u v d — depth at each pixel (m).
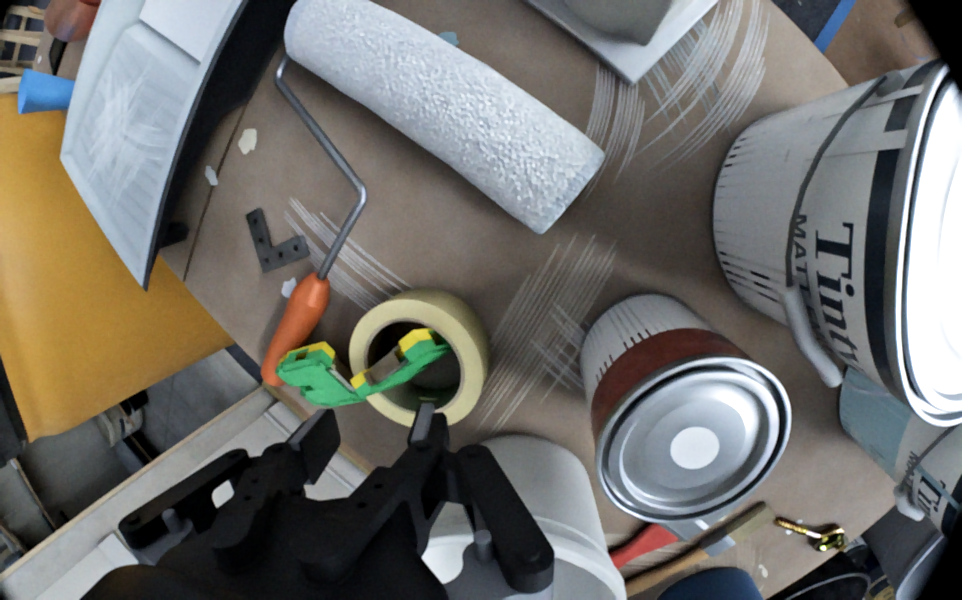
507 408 0.290
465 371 0.247
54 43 0.320
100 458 1.971
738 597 0.240
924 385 0.066
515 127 0.170
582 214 0.233
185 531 0.082
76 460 1.681
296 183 0.279
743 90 0.177
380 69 0.176
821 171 0.098
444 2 0.209
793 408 0.225
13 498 1.101
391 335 0.297
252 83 0.252
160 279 0.682
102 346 0.558
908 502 0.118
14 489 1.104
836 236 0.092
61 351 0.455
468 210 0.252
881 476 0.209
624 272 0.237
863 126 0.074
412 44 0.170
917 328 0.067
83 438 1.685
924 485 0.102
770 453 0.130
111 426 1.689
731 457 0.140
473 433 0.306
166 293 0.708
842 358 0.114
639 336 0.178
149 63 0.247
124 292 0.589
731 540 0.261
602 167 0.220
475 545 0.075
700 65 0.181
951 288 0.058
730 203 0.180
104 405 0.652
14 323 0.354
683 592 0.285
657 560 0.303
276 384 0.313
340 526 0.072
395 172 0.256
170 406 1.814
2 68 1.029
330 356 0.276
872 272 0.075
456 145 0.184
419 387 0.303
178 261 0.346
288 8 0.219
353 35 0.172
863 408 0.176
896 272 0.064
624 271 0.236
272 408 1.416
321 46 0.180
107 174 0.277
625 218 0.226
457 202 0.252
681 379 0.134
